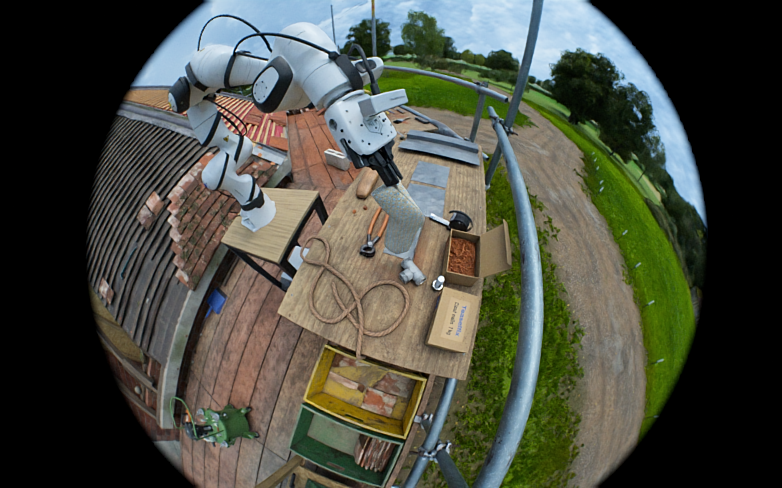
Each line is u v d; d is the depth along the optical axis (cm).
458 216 59.9
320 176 209.0
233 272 139.1
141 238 52.7
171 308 70.8
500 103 1441.0
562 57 1219.7
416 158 89.8
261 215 66.5
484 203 73.2
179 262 83.2
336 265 57.9
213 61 10.4
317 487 36.9
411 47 3128.7
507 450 13.3
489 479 10.5
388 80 1790.3
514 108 62.3
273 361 102.3
